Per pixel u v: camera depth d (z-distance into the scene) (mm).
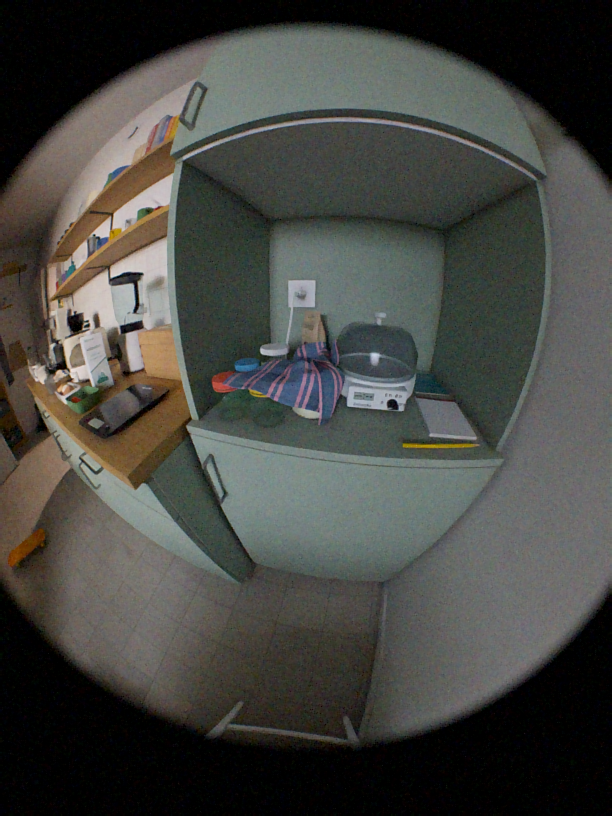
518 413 227
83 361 511
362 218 473
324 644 387
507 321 244
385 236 485
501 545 181
